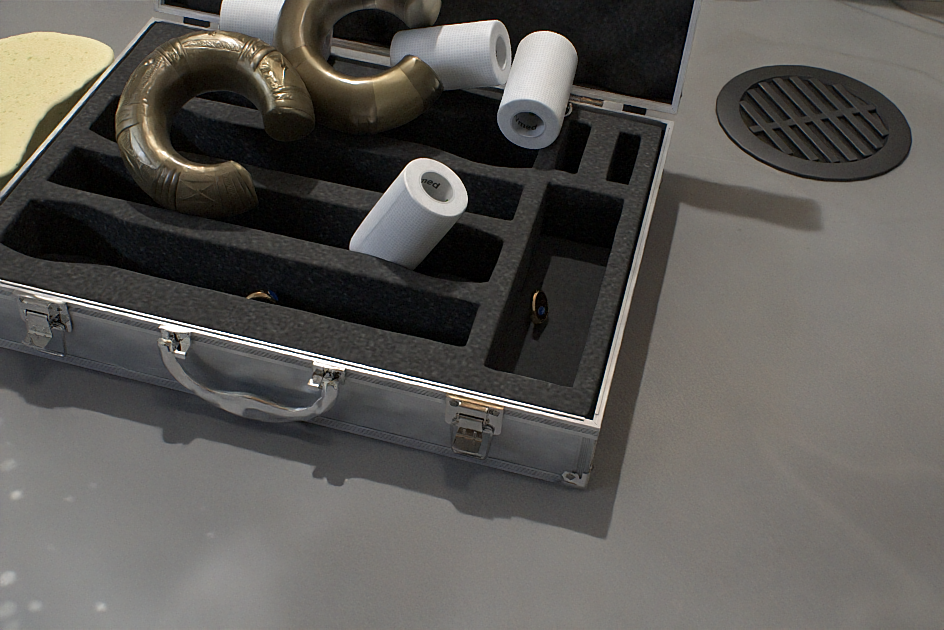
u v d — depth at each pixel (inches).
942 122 39.70
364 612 25.58
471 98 35.17
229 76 31.49
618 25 34.98
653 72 35.19
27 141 32.67
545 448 27.59
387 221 29.47
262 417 28.59
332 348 27.86
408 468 28.34
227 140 34.12
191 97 32.19
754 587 26.61
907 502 28.53
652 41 34.83
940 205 36.59
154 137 30.37
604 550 27.06
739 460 29.12
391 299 29.92
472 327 28.63
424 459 28.56
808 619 26.12
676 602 26.22
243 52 31.05
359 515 27.32
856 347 32.08
